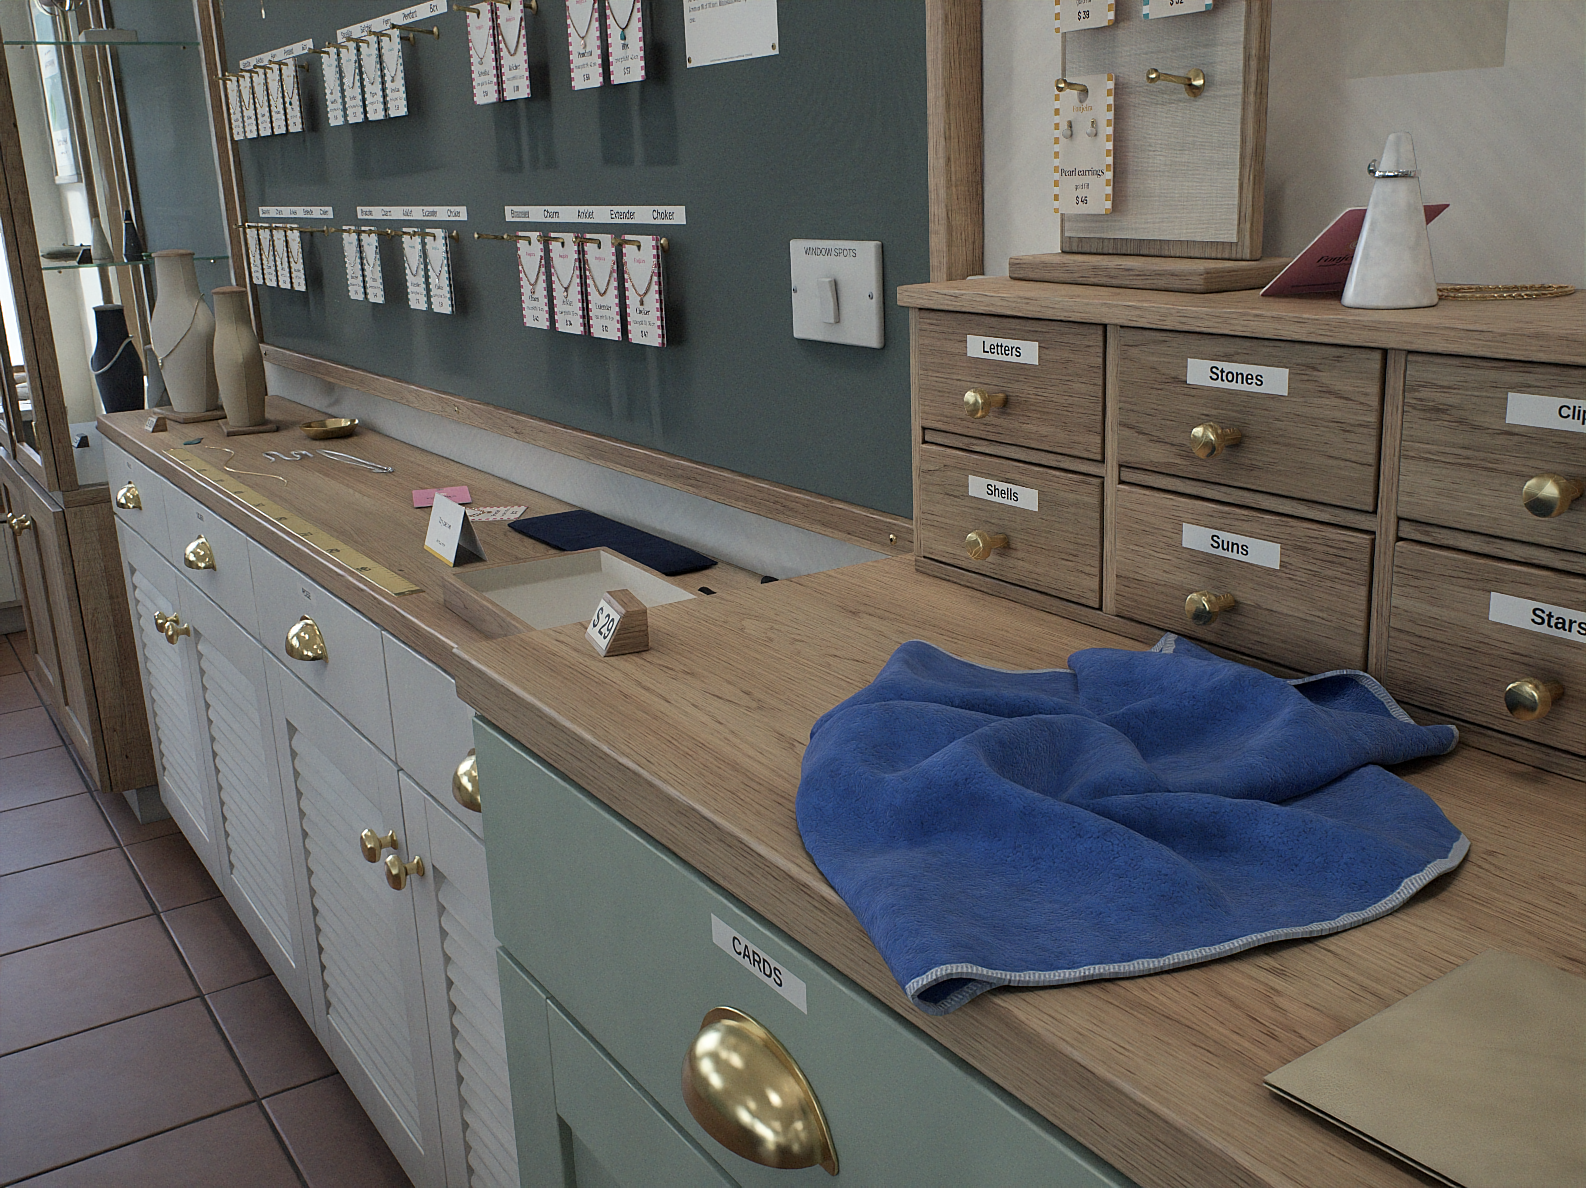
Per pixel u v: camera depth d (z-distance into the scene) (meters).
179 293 2.506
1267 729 0.605
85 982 2.358
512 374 1.802
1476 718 0.637
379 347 2.200
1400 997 0.459
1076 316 0.788
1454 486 0.627
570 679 0.780
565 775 0.746
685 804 0.626
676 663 0.799
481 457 2.003
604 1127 0.775
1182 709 0.630
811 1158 0.573
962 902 0.515
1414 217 0.669
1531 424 0.593
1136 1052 0.437
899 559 0.988
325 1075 2.088
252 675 1.947
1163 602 0.778
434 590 1.426
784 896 0.568
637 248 1.423
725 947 0.617
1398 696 0.668
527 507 1.764
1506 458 0.605
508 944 0.851
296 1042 2.168
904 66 1.091
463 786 1.223
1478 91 0.758
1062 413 0.816
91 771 2.955
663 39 1.368
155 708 2.704
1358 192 0.825
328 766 1.732
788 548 1.392
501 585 1.388
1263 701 0.620
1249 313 0.694
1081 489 0.814
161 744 2.738
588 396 1.636
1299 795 0.594
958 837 0.555
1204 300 0.748
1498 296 0.691
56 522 2.732
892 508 1.202
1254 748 0.590
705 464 1.440
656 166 1.421
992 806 0.546
